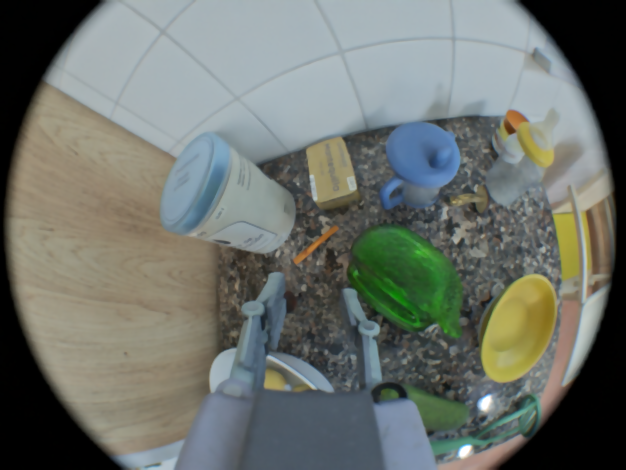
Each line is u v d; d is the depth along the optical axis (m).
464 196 0.186
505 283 0.148
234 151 0.199
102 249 0.158
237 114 0.242
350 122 0.274
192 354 0.259
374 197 0.257
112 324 0.143
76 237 0.117
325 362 0.223
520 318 0.114
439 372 0.156
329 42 0.143
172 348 0.227
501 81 0.121
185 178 0.180
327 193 0.248
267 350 0.114
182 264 0.298
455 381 0.140
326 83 0.203
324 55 0.161
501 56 0.082
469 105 0.194
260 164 0.370
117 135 0.178
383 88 0.204
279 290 0.137
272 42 0.140
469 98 0.181
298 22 0.117
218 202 0.174
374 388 0.055
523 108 0.141
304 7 0.099
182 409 0.178
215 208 0.175
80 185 0.123
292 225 0.297
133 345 0.162
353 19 0.112
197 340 0.281
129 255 0.202
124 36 0.054
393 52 0.146
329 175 0.254
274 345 0.120
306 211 0.297
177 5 0.058
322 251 0.269
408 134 0.163
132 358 0.150
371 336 0.102
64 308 0.072
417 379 0.166
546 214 0.125
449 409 0.104
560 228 0.227
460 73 0.145
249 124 0.266
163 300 0.244
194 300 0.304
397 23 0.106
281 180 0.334
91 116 0.118
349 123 0.277
